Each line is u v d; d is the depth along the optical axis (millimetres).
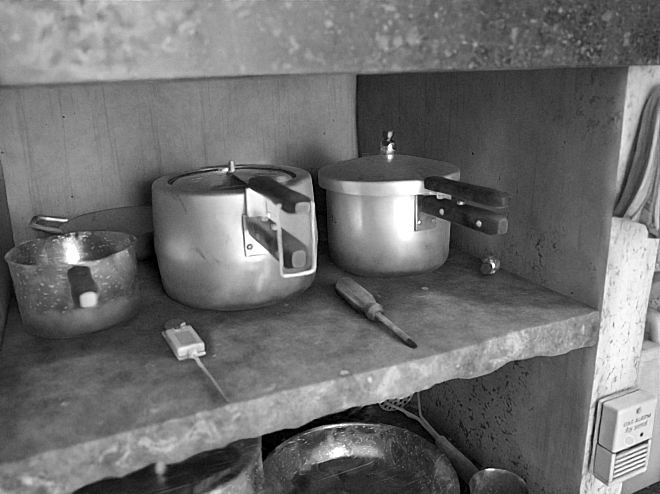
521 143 772
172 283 723
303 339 637
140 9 383
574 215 704
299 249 549
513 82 767
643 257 694
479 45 498
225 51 413
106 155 1013
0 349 649
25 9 356
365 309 678
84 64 378
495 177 829
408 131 1019
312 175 1184
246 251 677
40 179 978
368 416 1108
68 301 635
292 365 582
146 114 1023
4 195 923
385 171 775
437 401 1064
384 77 1062
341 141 1191
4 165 951
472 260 876
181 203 677
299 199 523
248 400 523
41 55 366
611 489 793
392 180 750
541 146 740
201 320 693
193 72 407
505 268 835
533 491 849
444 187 715
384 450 979
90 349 627
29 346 638
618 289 690
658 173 615
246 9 411
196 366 585
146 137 1033
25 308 649
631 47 572
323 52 443
